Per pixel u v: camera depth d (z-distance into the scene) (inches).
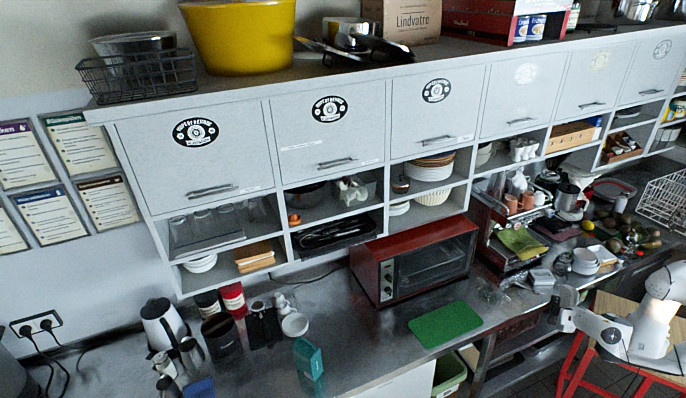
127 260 59.91
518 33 50.50
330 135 50.44
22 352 60.38
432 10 51.87
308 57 48.69
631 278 81.36
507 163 69.17
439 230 67.37
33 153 47.44
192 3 41.43
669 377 56.96
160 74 38.87
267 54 40.82
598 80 66.95
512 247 73.34
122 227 56.58
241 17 37.36
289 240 56.38
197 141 43.70
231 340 60.92
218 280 55.61
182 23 47.27
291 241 61.61
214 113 42.95
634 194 95.50
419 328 63.59
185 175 45.12
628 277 80.37
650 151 87.37
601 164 82.02
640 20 60.89
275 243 62.79
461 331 62.66
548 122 67.05
